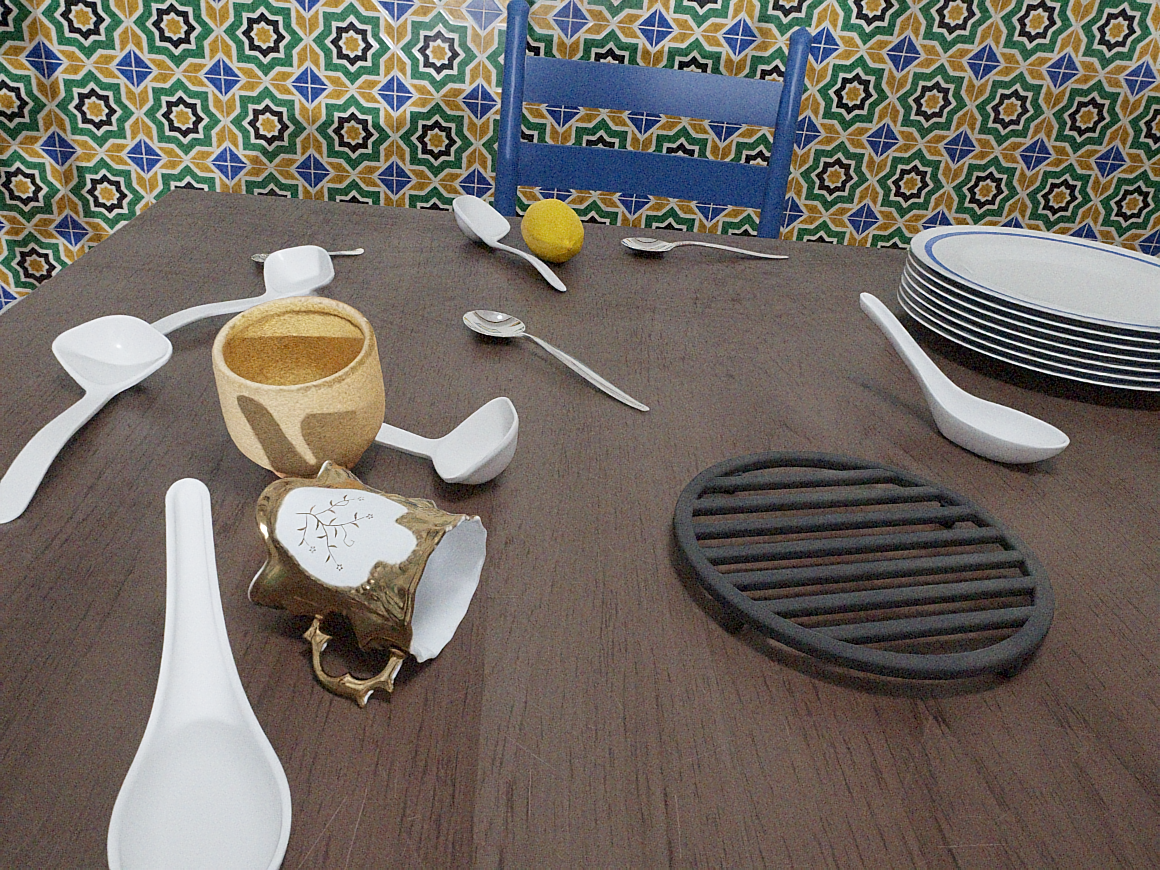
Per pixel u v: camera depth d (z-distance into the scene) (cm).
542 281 79.9
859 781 34.2
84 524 43.3
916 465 56.7
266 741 30.4
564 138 170.6
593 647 39.3
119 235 79.6
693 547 43.4
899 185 177.6
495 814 31.4
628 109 123.1
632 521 48.1
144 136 167.1
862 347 73.5
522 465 52.0
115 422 51.8
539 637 39.5
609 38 163.0
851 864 31.0
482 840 30.4
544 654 38.6
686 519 45.4
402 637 35.0
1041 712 38.5
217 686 32.1
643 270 85.3
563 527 47.0
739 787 33.4
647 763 34.0
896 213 180.2
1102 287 77.8
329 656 37.2
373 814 30.9
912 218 180.8
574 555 45.0
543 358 65.4
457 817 31.1
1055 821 33.5
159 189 171.6
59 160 168.4
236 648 37.1
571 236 81.7
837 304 82.2
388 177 172.5
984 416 61.1
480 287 77.0
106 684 34.8
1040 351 66.9
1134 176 178.9
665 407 60.4
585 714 35.8
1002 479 56.2
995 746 36.5
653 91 122.2
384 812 31.0
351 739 33.6
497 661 37.9
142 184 171.1
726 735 35.6
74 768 31.4
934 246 79.5
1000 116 172.4
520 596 41.8
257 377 49.0
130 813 28.2
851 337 75.2
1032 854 32.1
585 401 60.0
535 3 159.8
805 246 98.0
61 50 159.8
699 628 41.1
